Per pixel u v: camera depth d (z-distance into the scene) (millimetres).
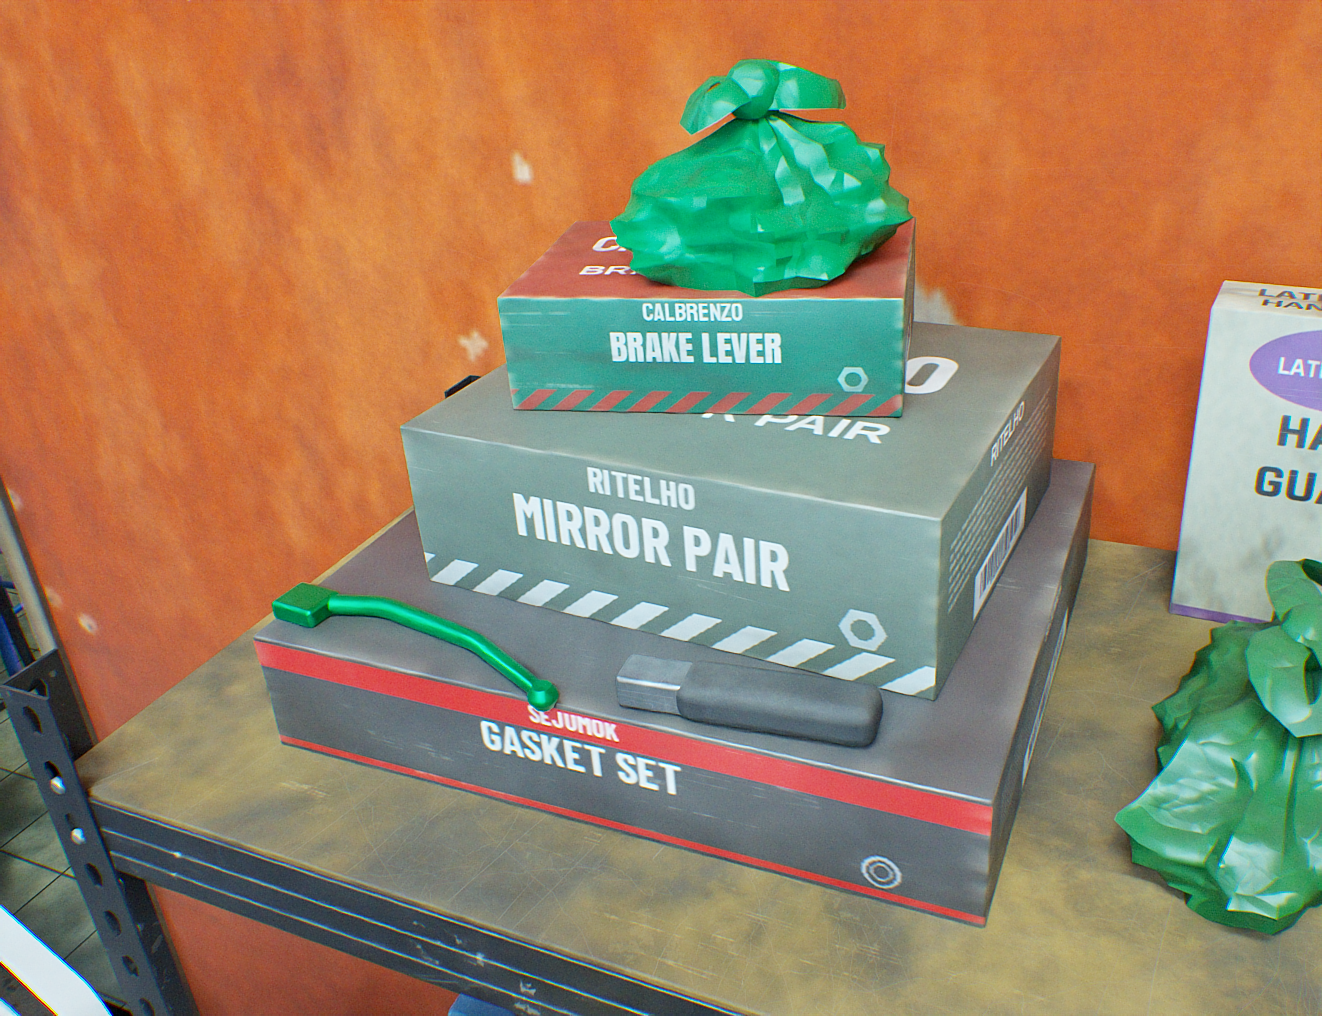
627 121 866
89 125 1088
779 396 634
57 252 1183
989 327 823
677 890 583
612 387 651
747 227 593
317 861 618
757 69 606
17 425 1338
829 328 610
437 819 639
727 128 625
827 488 564
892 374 615
